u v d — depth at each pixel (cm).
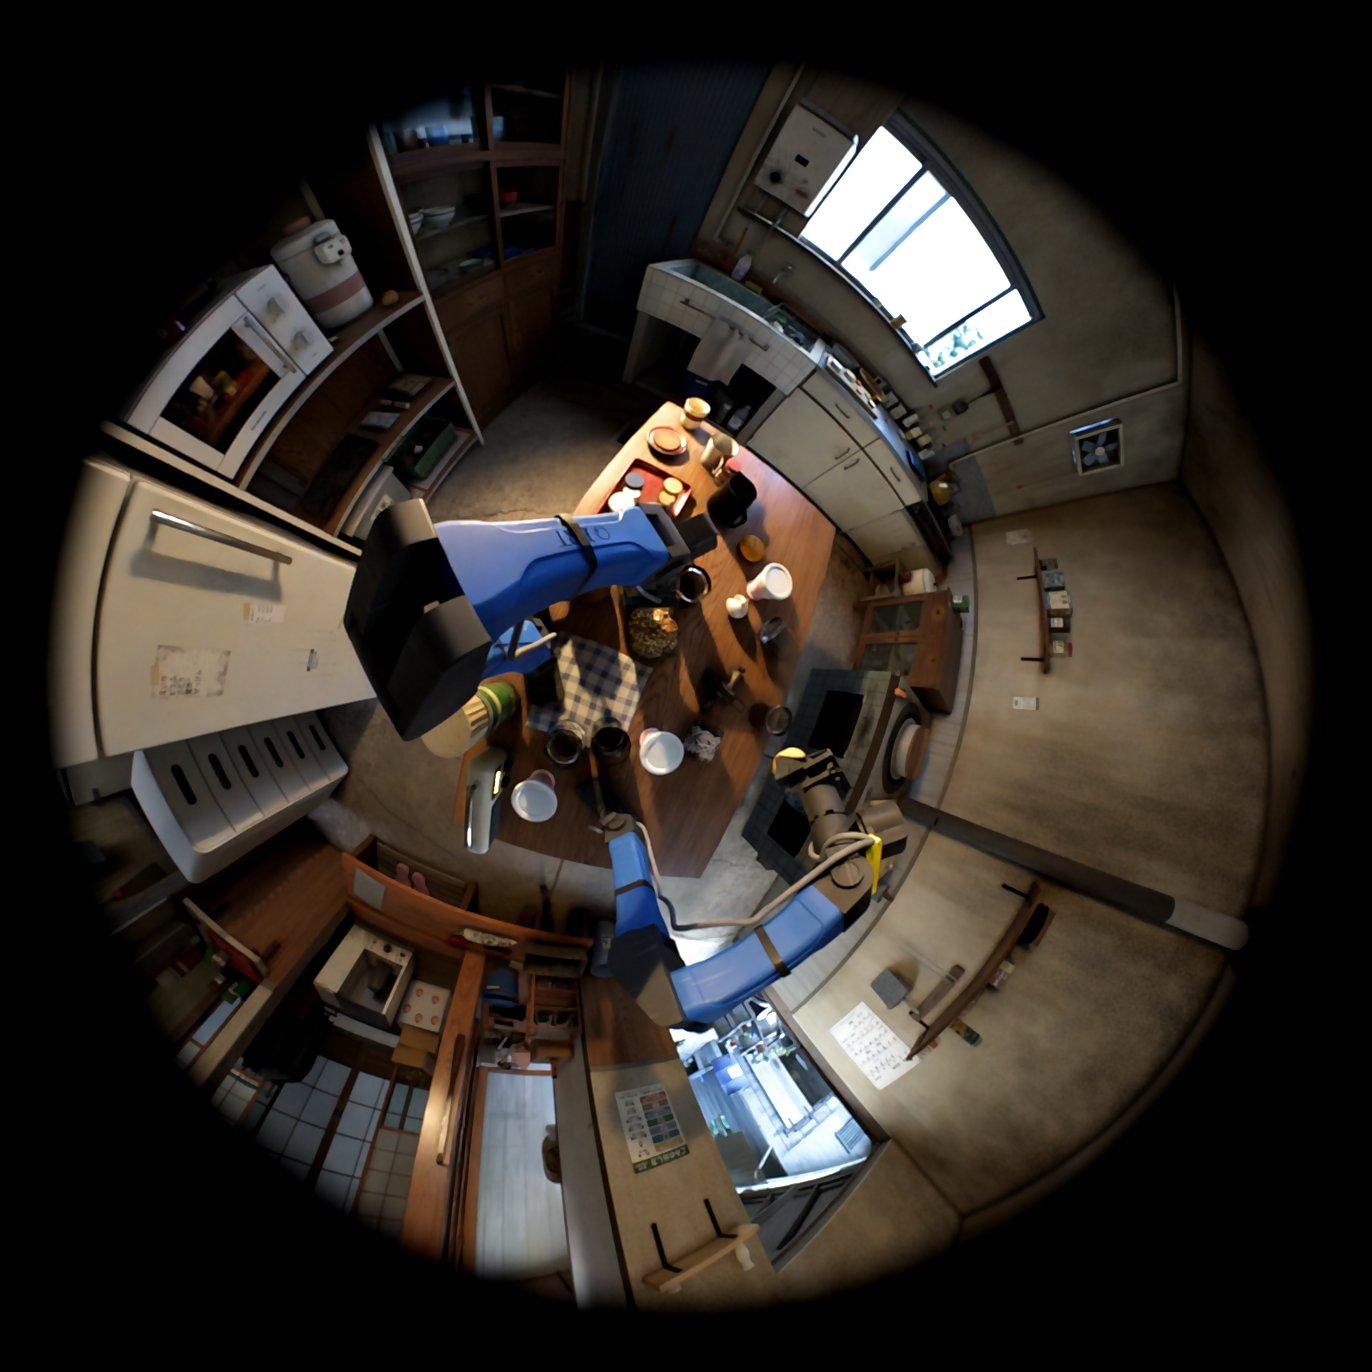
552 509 102.1
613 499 40.0
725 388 106.3
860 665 156.7
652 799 57.9
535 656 30.3
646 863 36.2
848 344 58.0
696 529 28.9
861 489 120.1
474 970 61.2
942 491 92.4
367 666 8.3
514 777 46.5
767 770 158.4
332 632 40.7
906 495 103.4
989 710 90.6
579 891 119.9
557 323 53.6
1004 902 41.1
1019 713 72.4
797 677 161.0
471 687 12.7
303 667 30.8
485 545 9.6
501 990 62.1
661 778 58.3
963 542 122.8
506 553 10.4
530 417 88.1
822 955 105.3
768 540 64.0
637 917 23.8
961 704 109.2
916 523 118.9
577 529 14.1
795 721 159.9
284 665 23.2
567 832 51.1
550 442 95.5
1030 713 66.1
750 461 60.5
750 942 17.6
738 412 110.3
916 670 116.6
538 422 90.5
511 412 83.2
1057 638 55.2
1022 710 71.1
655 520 22.4
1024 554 74.6
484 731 29.1
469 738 24.3
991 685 92.8
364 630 7.4
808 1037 65.0
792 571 67.6
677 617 56.7
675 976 15.5
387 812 77.5
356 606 7.0
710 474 56.5
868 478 109.6
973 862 66.6
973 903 54.6
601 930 115.3
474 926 74.5
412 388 30.4
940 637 106.4
